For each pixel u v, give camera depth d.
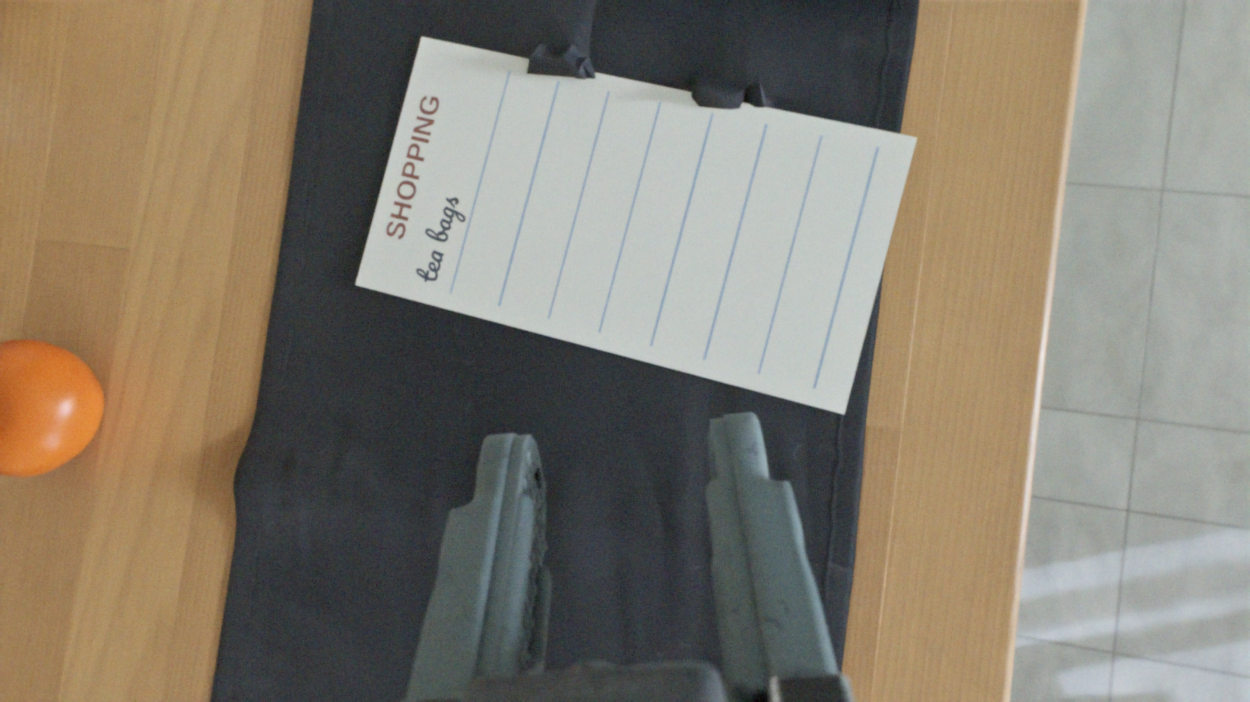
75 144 0.354
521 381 0.315
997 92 0.293
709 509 0.167
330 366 0.328
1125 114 1.136
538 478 0.194
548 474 0.311
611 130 0.313
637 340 0.307
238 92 0.343
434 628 0.148
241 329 0.337
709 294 0.303
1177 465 1.101
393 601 0.319
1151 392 1.111
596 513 0.304
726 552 0.155
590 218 0.312
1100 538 1.111
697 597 0.300
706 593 0.299
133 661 0.336
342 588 0.322
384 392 0.324
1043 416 1.131
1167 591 1.094
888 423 0.293
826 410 0.295
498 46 0.324
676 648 0.300
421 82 0.327
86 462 0.345
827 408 0.294
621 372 0.309
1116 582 1.105
